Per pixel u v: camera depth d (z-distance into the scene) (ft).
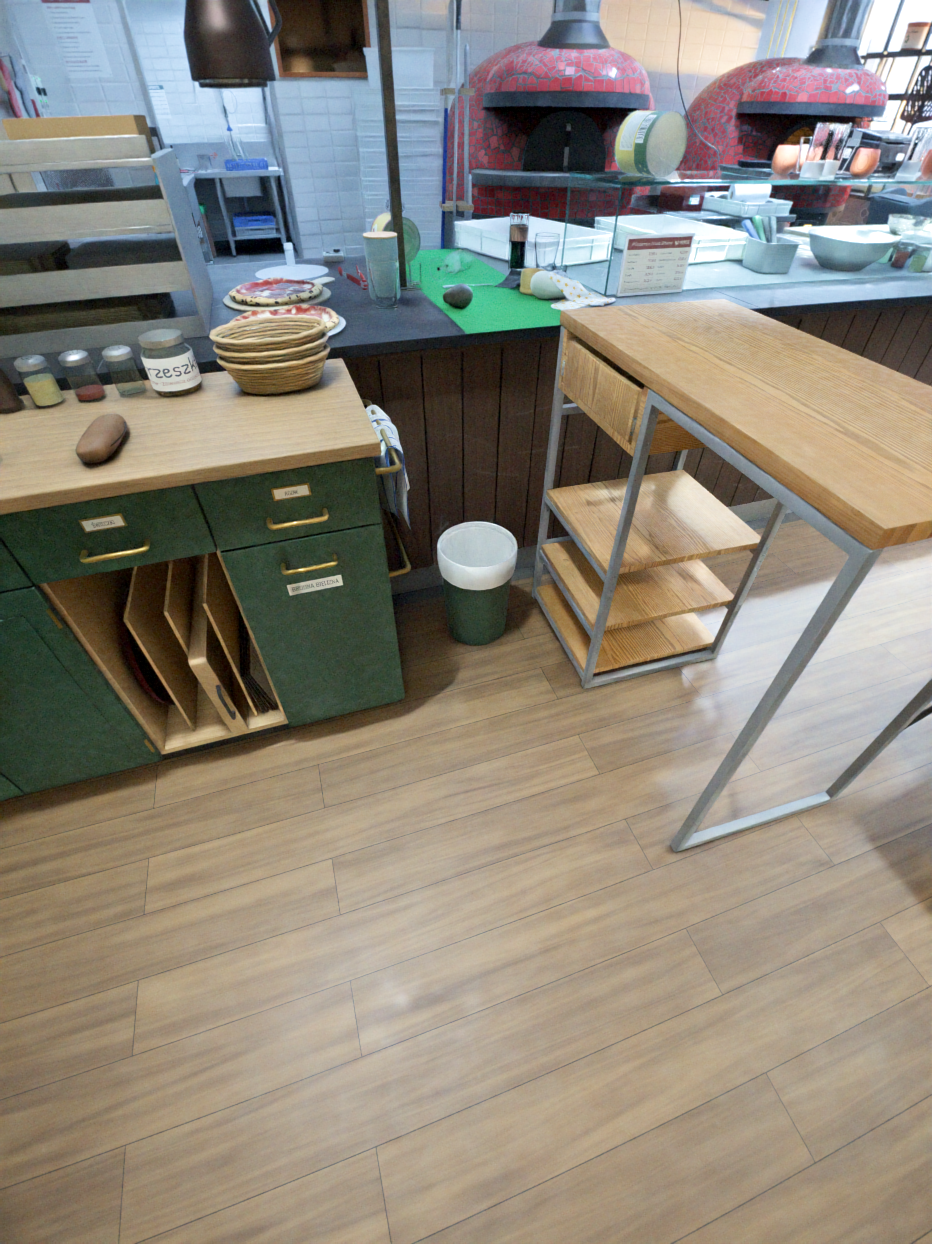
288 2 12.102
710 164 14.058
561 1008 3.639
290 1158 3.088
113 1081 3.331
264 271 6.543
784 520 7.983
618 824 4.591
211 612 4.083
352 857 4.383
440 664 5.905
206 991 3.697
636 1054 3.453
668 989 3.716
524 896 4.169
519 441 5.789
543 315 5.103
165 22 18.785
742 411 2.995
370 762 5.022
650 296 5.687
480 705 5.503
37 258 4.482
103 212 3.910
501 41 13.729
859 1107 3.242
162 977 3.754
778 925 4.009
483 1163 3.080
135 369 4.080
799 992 3.694
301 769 4.966
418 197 13.154
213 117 20.871
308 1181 3.019
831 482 2.428
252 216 23.363
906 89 14.929
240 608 3.956
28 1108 3.223
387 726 5.314
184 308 5.336
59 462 3.131
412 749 5.126
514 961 3.845
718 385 3.278
